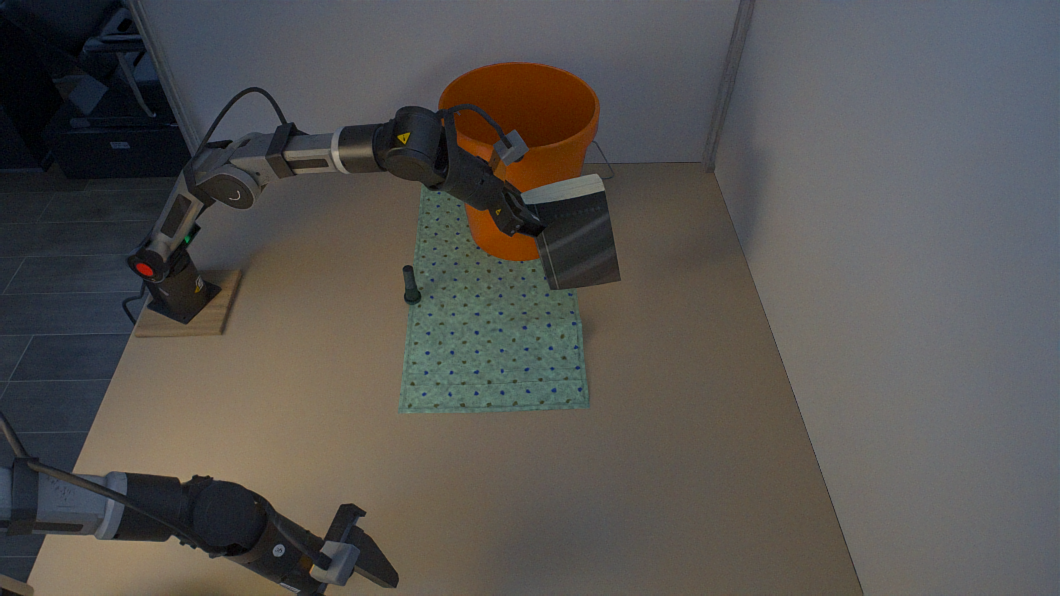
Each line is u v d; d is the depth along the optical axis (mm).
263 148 845
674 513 922
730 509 927
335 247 1258
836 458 921
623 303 1177
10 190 2743
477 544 889
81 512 543
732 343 1122
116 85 2472
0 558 1736
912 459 744
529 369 1075
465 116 1183
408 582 854
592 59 1260
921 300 722
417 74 1265
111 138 2653
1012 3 574
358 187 1375
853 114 853
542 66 1168
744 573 868
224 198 872
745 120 1236
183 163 2762
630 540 896
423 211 1323
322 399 1035
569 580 860
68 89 3263
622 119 1362
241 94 1000
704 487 949
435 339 1112
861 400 852
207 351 1092
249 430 996
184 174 879
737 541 897
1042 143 548
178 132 2650
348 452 976
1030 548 569
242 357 1085
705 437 1003
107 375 2137
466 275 1210
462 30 1205
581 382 1060
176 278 1070
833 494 931
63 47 2360
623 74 1286
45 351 2195
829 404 939
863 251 840
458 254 1245
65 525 541
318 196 1355
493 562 874
